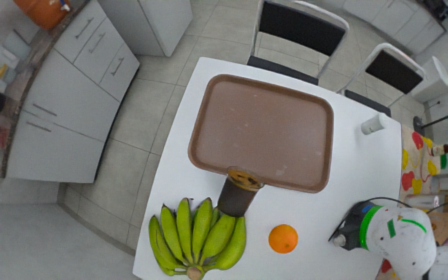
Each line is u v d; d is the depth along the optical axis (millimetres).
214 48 1426
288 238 323
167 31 1169
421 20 785
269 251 379
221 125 463
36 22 391
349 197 401
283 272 360
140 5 826
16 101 391
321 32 569
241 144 449
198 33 1486
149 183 1156
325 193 409
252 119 465
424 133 1124
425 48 1064
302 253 371
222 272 369
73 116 786
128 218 1093
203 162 439
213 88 490
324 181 401
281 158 436
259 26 675
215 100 482
